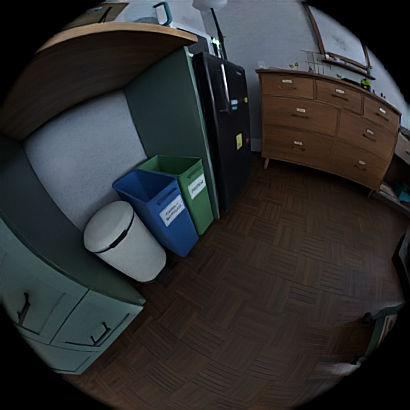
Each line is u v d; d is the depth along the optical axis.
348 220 0.542
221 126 0.486
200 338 0.344
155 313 0.440
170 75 0.335
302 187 0.861
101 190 0.605
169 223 0.483
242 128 0.670
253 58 0.713
